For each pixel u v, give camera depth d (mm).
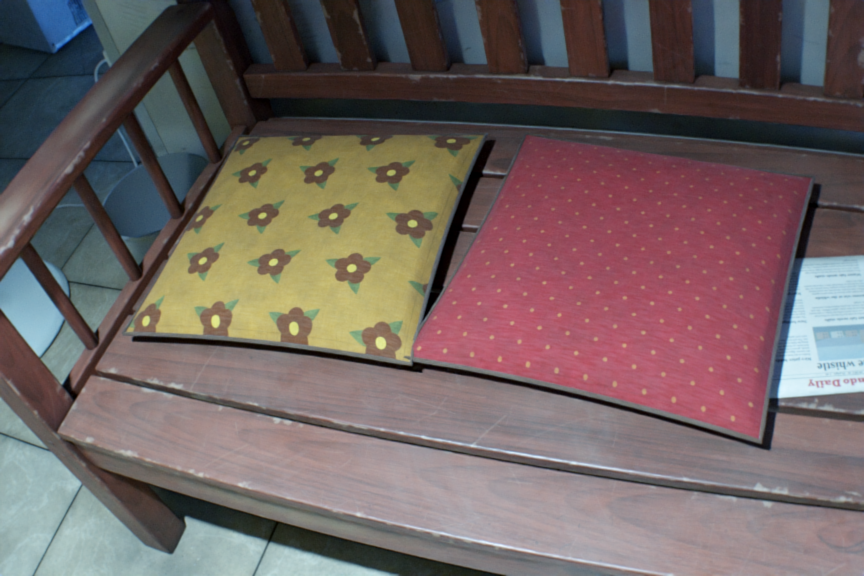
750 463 801
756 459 802
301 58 1280
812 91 1024
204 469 940
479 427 905
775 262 900
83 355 1115
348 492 883
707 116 1102
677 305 875
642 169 1033
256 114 1392
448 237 1110
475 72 1195
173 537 1287
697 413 817
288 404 980
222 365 1042
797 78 1081
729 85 1064
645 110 1133
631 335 868
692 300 875
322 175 1153
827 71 984
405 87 1248
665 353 846
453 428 911
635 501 805
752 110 1067
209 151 1327
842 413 813
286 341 1003
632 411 876
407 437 920
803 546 726
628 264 931
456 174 1130
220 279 1059
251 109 1377
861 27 917
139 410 1020
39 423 1011
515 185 1077
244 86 1348
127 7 1395
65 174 985
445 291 1003
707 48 1102
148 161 1186
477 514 835
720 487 795
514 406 913
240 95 1353
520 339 906
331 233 1066
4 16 2683
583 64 1120
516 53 1145
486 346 918
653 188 1003
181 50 1163
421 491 867
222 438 965
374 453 910
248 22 1342
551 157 1092
